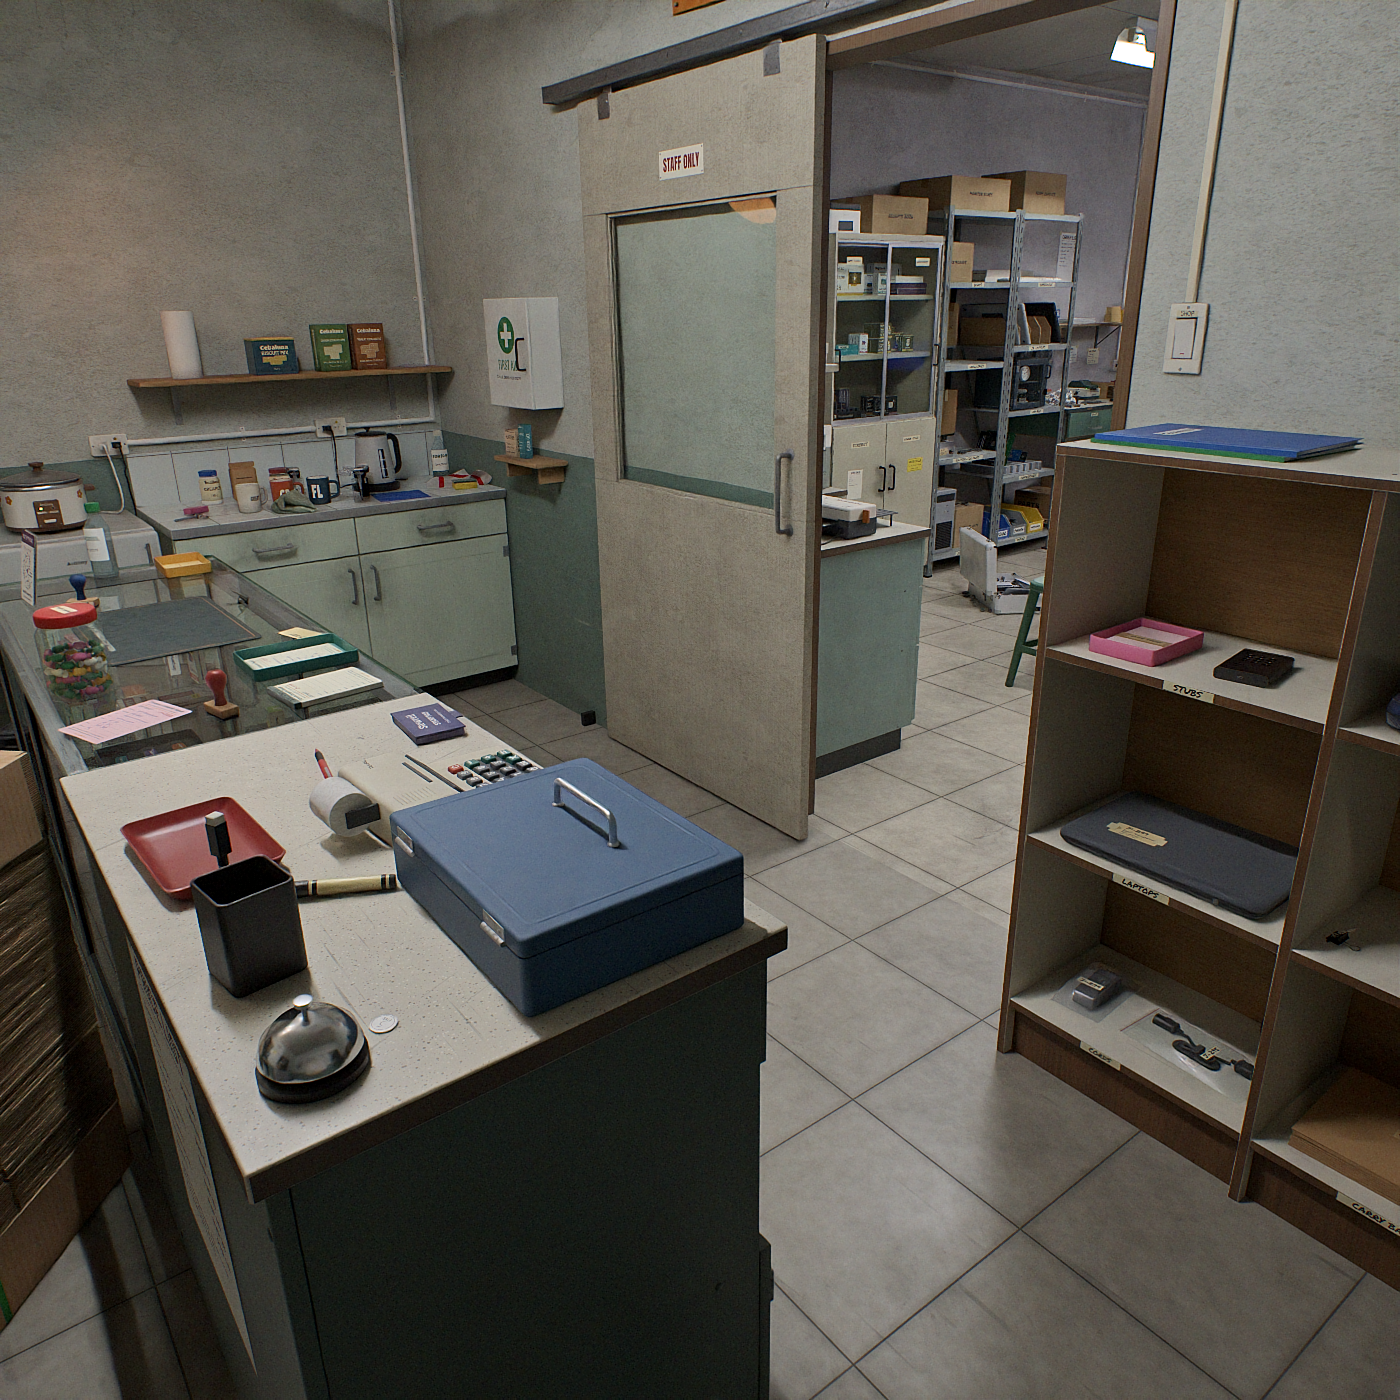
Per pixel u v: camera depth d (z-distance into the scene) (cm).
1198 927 215.3
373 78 399.7
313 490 385.6
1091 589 195.0
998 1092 211.7
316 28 383.7
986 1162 194.6
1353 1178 171.6
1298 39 167.3
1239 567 192.2
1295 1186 178.3
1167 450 169.4
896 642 358.0
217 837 98.2
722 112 267.1
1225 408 189.1
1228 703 166.2
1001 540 640.2
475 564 418.2
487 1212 91.0
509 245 373.9
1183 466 162.8
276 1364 96.8
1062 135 640.6
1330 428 176.2
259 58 375.4
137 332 375.3
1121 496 192.8
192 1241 150.8
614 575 358.2
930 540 597.7
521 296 375.2
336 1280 83.2
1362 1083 187.7
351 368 423.4
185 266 378.8
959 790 342.3
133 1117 208.7
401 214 419.2
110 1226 183.9
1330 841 164.5
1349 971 161.4
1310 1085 192.4
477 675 440.6
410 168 416.6
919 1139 200.2
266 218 390.4
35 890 171.0
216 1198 106.0
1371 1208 166.3
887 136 558.3
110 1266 176.2
